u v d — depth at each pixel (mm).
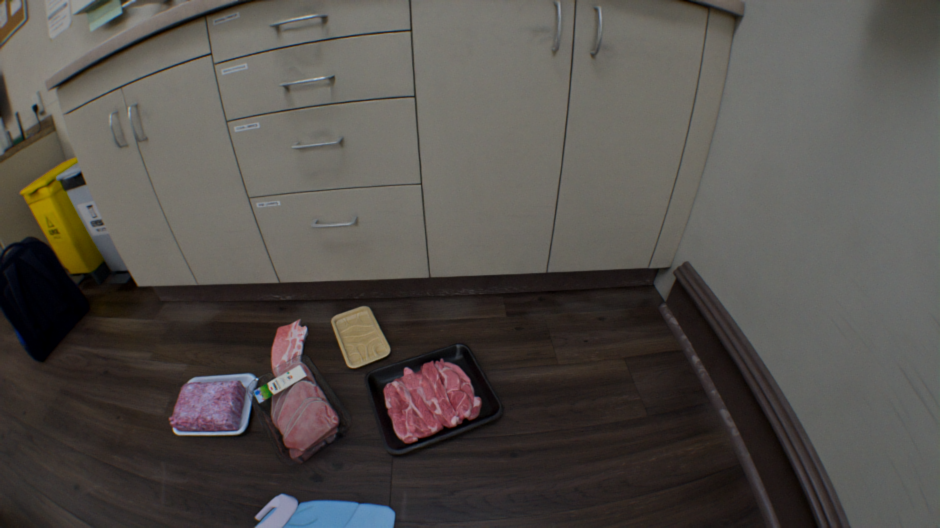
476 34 594
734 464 573
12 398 546
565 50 615
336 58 603
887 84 239
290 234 843
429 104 677
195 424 621
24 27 566
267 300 1043
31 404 564
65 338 824
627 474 602
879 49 231
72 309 856
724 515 487
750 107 577
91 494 440
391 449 640
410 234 865
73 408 612
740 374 638
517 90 666
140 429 623
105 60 492
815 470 379
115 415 636
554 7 562
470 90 663
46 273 726
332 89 641
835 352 399
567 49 614
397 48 603
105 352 806
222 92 610
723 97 657
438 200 812
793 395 488
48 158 935
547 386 794
